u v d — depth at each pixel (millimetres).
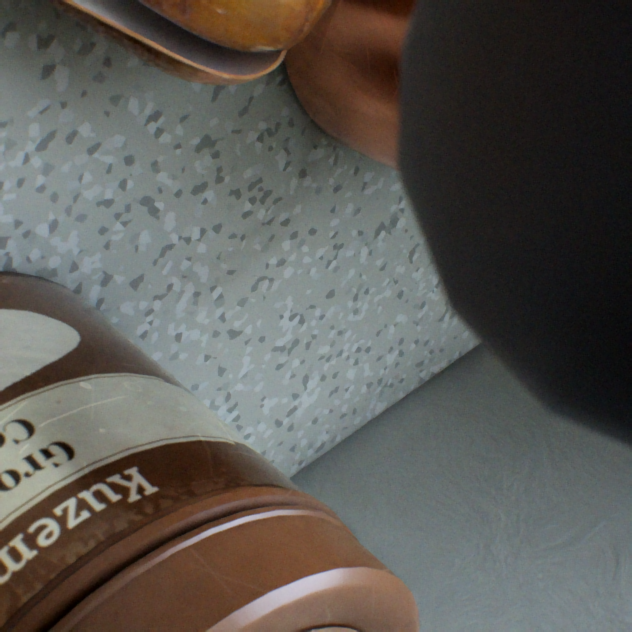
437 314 313
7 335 185
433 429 319
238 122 227
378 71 206
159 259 231
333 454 314
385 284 289
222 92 220
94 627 143
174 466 166
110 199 214
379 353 303
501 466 308
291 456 299
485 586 281
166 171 220
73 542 152
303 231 257
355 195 263
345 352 292
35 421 169
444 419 321
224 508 160
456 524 295
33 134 196
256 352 267
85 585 147
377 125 217
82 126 202
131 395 180
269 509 163
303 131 241
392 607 171
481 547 289
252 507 164
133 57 202
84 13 167
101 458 164
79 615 144
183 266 236
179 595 146
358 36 205
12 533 154
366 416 314
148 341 241
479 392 328
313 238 260
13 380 176
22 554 152
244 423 278
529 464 308
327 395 296
